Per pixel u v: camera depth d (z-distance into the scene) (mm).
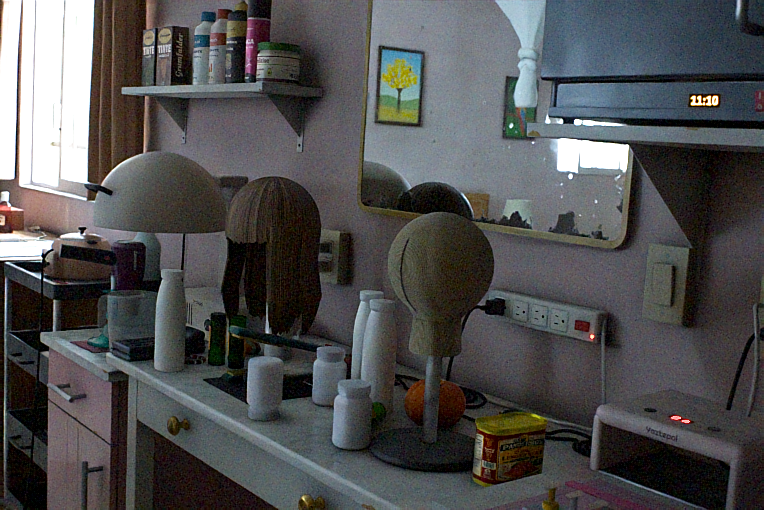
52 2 3819
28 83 3803
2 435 2828
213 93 2268
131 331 2220
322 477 1261
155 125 2801
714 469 1212
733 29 971
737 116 996
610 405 1184
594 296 1525
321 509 1323
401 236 1295
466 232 1272
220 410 1502
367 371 1519
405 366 1887
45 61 3822
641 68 1063
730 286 1332
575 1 1135
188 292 2256
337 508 1296
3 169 3701
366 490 1192
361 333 1598
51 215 3540
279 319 1795
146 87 2472
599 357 1520
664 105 1069
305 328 1845
